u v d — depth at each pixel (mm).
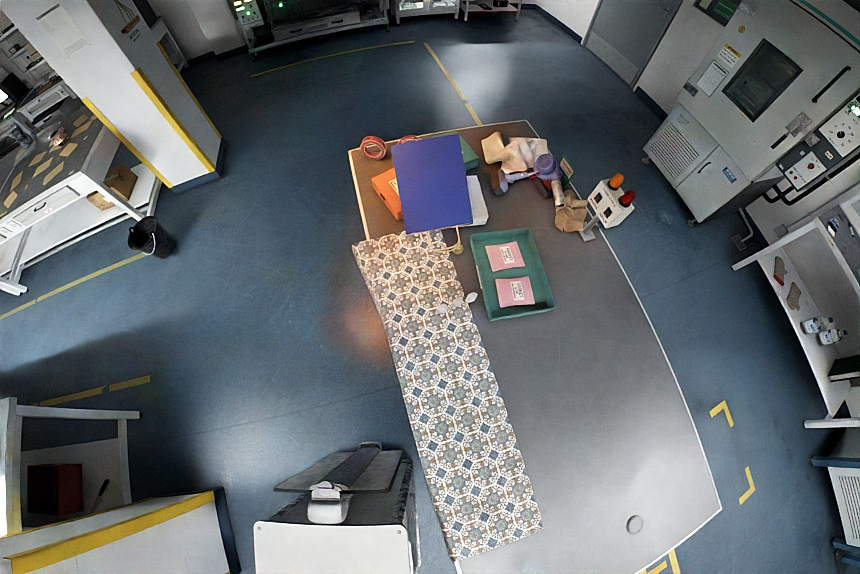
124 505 943
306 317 1711
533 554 589
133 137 1528
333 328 1687
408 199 915
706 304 1780
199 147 1891
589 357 808
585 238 975
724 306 1774
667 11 2065
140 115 1429
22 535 429
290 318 1705
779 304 1783
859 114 645
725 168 1574
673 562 1098
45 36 740
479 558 589
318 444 1418
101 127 1349
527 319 856
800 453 1267
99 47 963
